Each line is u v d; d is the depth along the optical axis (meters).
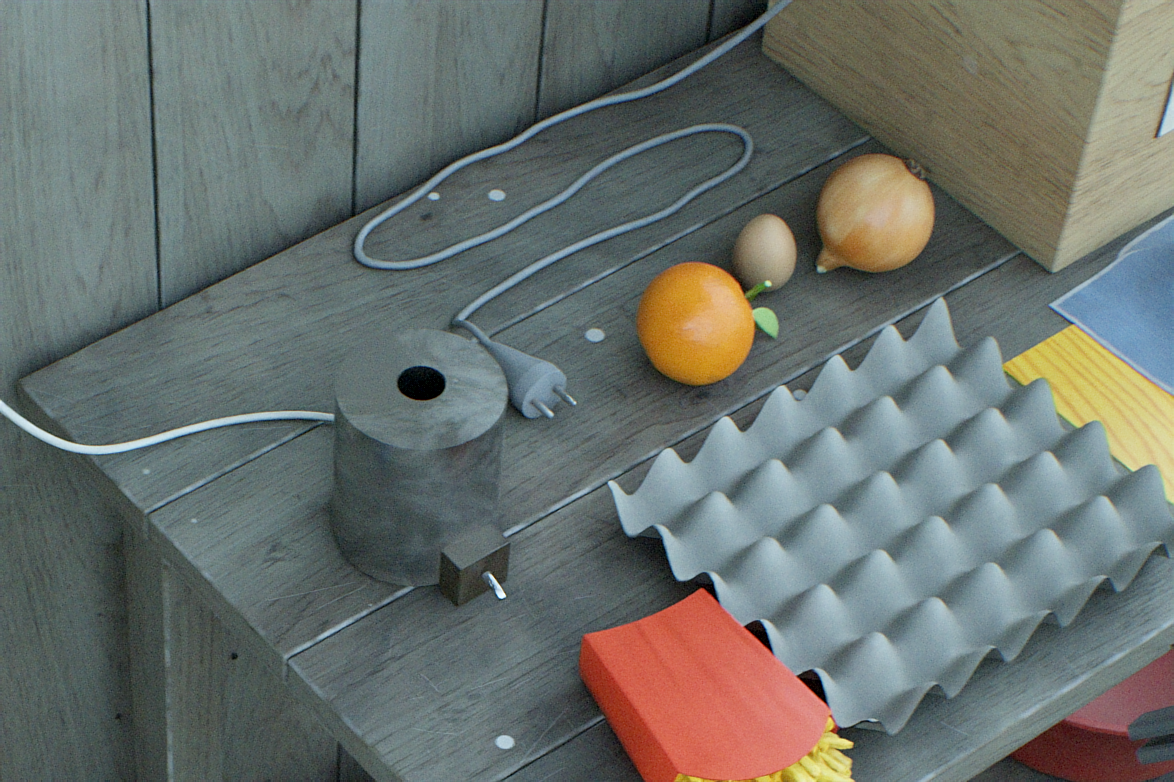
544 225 2.048
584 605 1.827
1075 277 2.024
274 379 1.948
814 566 1.836
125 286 1.976
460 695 1.780
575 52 2.116
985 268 2.029
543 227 2.047
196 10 1.851
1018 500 1.869
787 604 1.808
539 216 2.054
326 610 1.821
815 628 1.790
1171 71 1.945
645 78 2.151
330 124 2.001
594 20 2.106
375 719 1.767
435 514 1.784
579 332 1.981
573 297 2.003
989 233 2.051
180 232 1.977
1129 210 2.034
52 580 2.134
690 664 1.742
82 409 1.927
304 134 1.991
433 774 1.741
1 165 1.831
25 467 2.033
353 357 1.788
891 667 1.768
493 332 1.982
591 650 1.754
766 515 1.859
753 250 1.972
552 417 1.904
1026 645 1.813
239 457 1.902
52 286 1.931
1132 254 2.030
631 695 1.726
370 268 2.017
